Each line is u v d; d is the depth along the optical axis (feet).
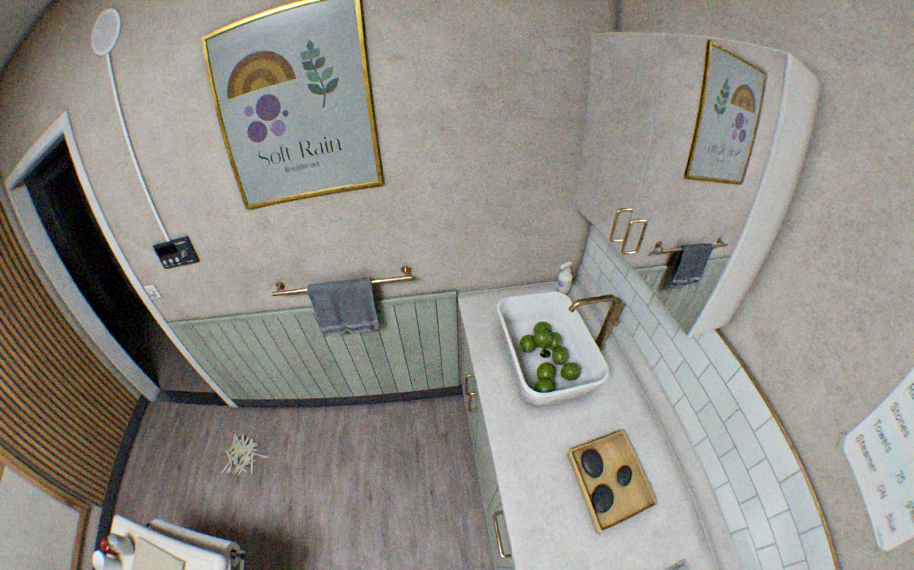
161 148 2.484
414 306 4.521
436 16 2.242
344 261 3.918
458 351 5.357
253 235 3.476
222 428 5.511
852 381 0.620
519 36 2.416
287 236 3.568
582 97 2.860
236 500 4.279
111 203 2.656
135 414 5.113
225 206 3.158
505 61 2.589
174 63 1.930
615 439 2.591
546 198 3.666
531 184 3.527
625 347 3.357
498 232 3.915
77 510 2.046
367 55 2.422
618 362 3.341
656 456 2.368
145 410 5.536
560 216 3.852
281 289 4.048
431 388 5.987
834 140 0.626
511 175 3.432
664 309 2.634
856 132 0.443
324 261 3.877
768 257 1.369
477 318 4.087
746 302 1.613
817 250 0.936
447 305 4.584
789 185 1.016
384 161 3.167
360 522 4.249
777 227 1.219
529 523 2.112
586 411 2.913
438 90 2.743
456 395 6.271
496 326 3.957
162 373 6.578
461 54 2.518
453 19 2.274
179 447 4.946
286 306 4.275
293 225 3.488
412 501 4.577
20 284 2.065
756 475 1.264
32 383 2.082
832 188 0.739
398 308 4.510
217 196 3.055
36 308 2.496
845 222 0.686
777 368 1.284
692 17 1.336
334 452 5.306
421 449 5.369
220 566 1.881
